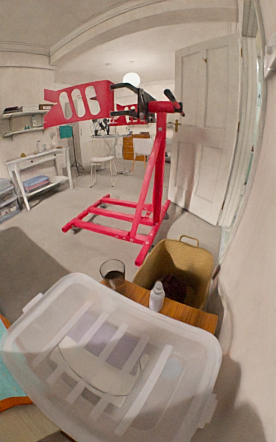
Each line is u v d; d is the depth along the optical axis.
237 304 0.320
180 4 0.479
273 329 0.133
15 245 1.200
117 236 1.232
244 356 0.162
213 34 1.008
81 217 1.477
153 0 0.501
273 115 0.282
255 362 0.125
